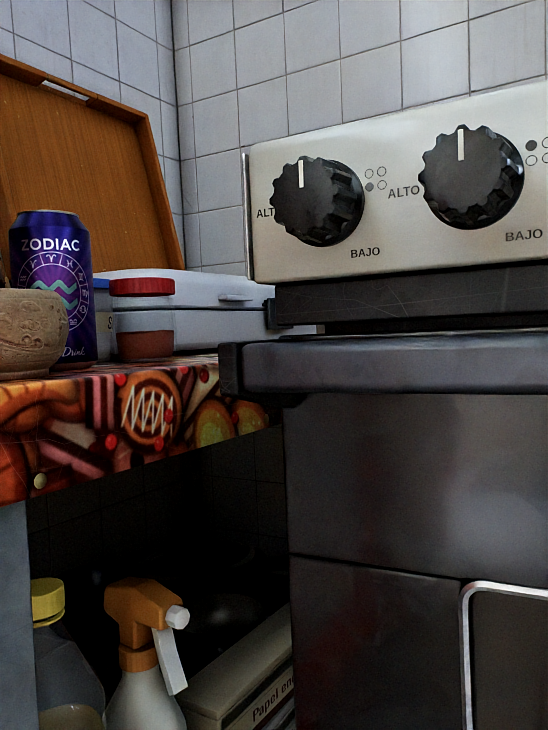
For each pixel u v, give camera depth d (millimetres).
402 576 359
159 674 511
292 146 350
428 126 314
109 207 1043
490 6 955
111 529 1110
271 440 1217
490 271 327
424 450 347
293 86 1136
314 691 392
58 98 1005
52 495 1002
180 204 1283
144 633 501
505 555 331
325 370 297
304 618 391
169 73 1259
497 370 260
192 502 1224
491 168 274
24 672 357
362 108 1071
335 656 383
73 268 465
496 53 955
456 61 986
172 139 1264
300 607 392
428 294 343
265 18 1157
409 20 1020
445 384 271
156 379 429
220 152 1231
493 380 261
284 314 386
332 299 370
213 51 1221
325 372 297
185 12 1249
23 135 925
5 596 346
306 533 386
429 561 350
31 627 361
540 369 252
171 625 470
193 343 708
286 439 388
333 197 311
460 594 341
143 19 1196
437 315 342
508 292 323
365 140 330
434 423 343
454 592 345
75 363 467
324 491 378
